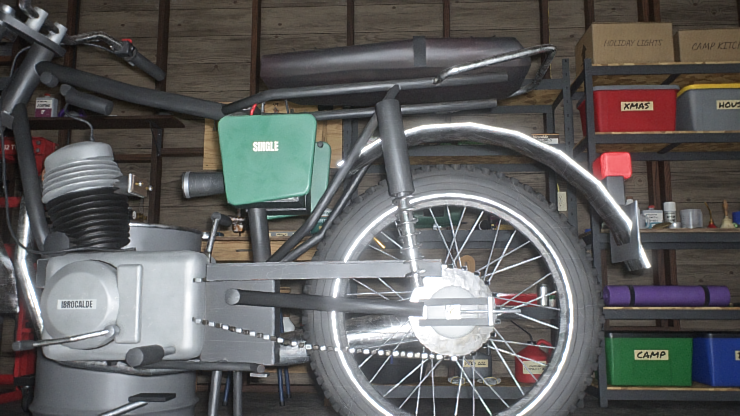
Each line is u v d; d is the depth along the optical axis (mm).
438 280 1265
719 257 3918
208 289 1328
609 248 3856
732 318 3341
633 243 1261
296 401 3501
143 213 3939
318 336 1296
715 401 3537
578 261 1288
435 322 1236
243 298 1261
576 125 4085
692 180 3993
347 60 1293
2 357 4089
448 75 1260
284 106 4102
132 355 1102
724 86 3548
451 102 1463
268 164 1266
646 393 3313
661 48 3629
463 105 1460
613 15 4173
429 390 3372
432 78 1297
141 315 1256
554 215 1307
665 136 3495
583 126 3864
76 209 1343
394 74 1314
